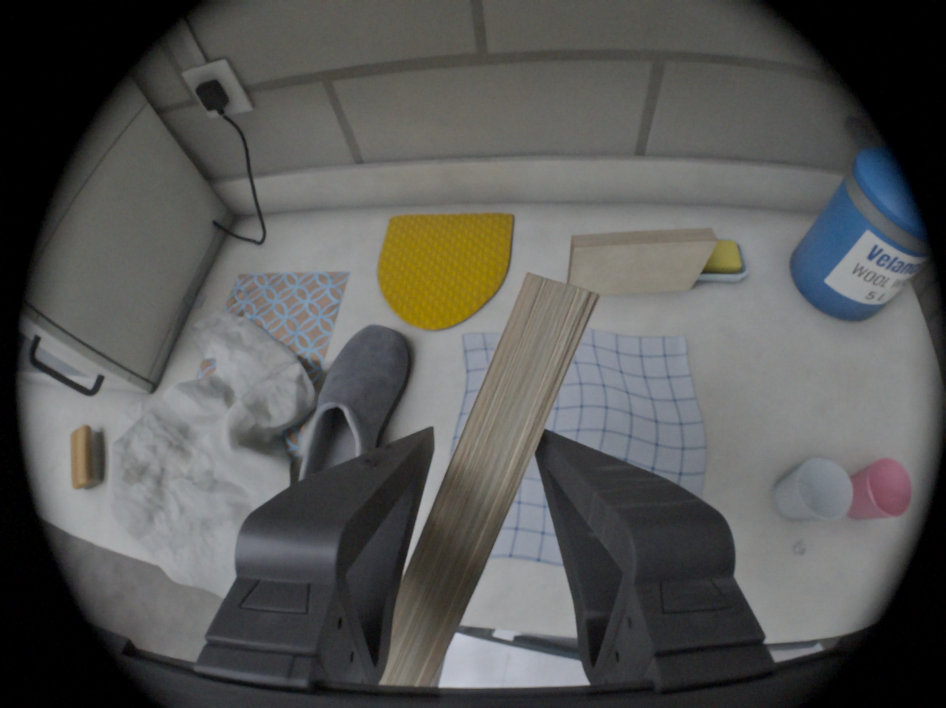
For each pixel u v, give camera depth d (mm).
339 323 606
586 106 529
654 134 552
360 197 690
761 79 452
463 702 54
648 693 54
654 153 580
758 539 418
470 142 600
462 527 121
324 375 570
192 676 52
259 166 663
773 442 461
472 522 120
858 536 401
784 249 578
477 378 540
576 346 117
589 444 486
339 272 649
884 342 495
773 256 574
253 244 707
